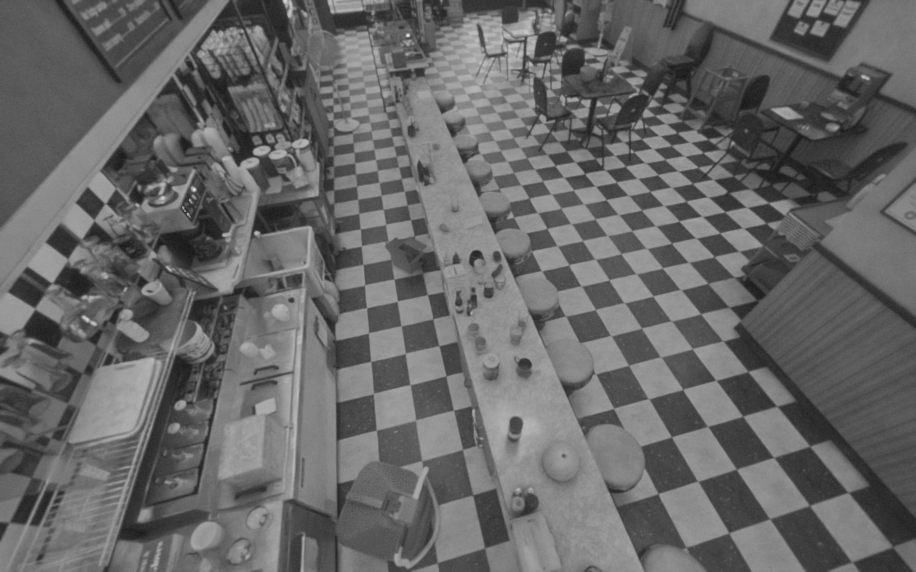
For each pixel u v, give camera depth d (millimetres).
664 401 2780
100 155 1528
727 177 4637
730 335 3136
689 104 5464
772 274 3198
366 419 2764
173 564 1464
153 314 1832
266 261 3105
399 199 4558
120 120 1686
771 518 2275
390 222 4272
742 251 3782
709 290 3463
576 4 7691
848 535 2207
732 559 2150
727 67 5125
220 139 2729
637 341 3128
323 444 2294
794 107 4230
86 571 1353
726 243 3866
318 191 3315
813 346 2542
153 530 1657
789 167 4736
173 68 2214
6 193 1133
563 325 3258
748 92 4514
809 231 2706
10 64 1232
